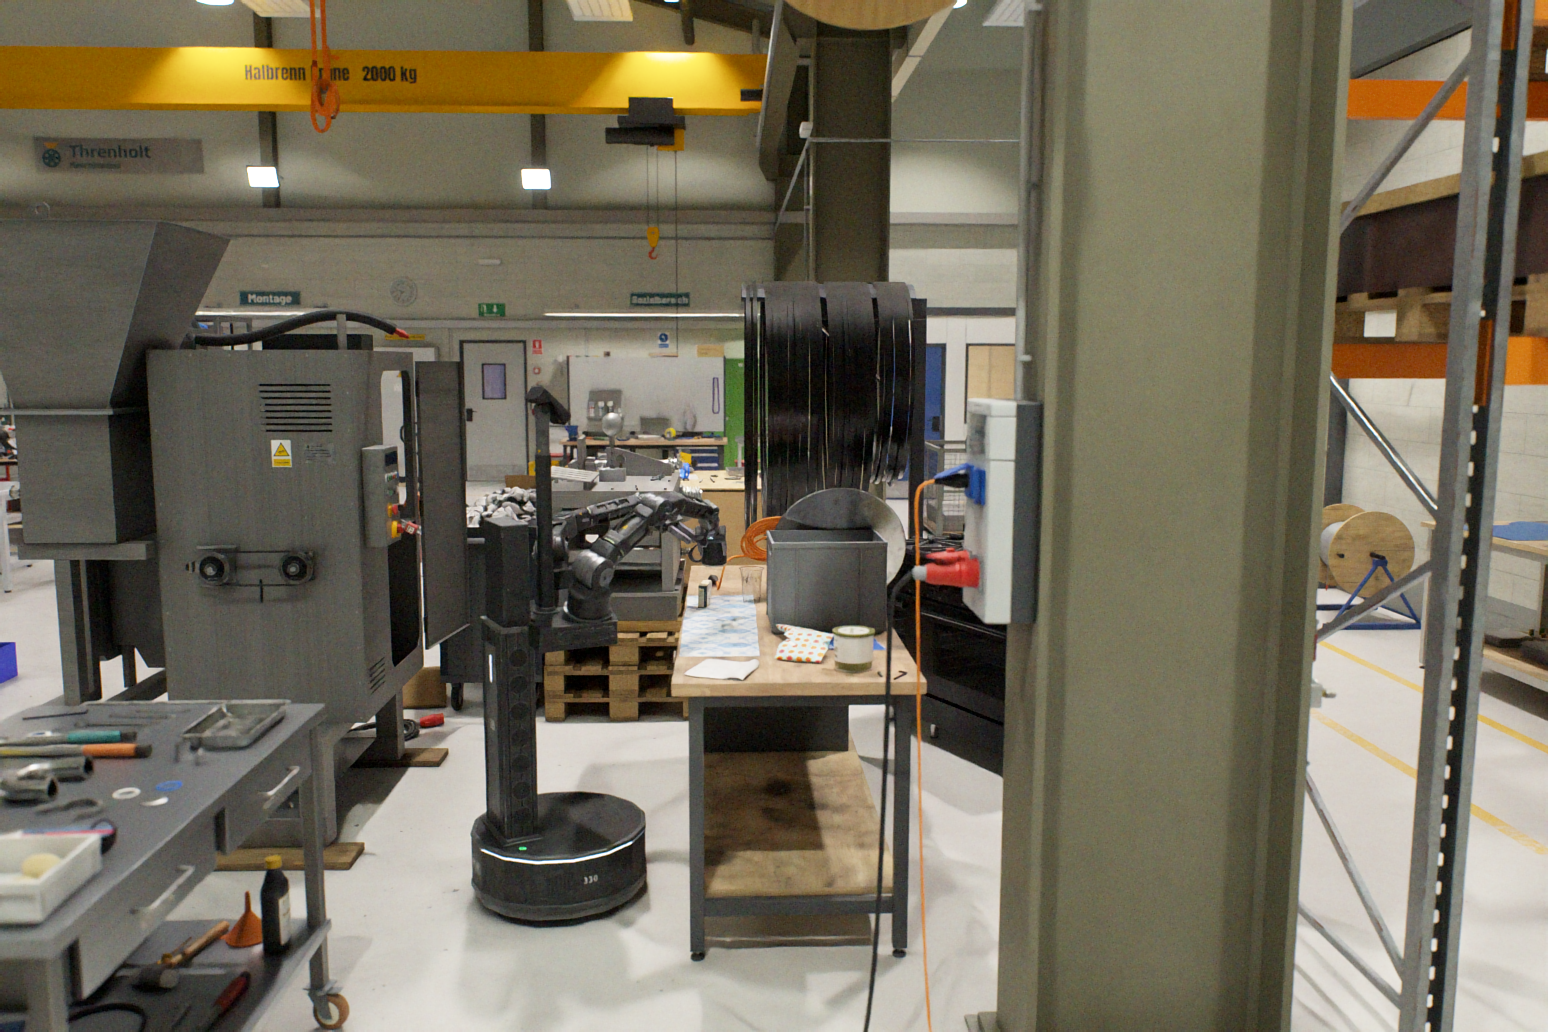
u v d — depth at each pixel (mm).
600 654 6175
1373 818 4725
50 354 4144
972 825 4646
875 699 3514
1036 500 2740
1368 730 5855
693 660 3703
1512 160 2662
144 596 4707
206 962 2986
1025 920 2882
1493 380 2723
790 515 4339
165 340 4429
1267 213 2798
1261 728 2958
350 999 3373
